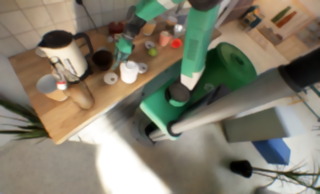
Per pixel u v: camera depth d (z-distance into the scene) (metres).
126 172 1.183
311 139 2.646
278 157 1.598
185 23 1.390
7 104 0.577
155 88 1.272
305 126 2.822
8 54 0.480
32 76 0.492
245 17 4.075
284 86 0.141
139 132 1.345
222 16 3.111
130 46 0.479
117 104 0.647
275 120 1.109
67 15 0.556
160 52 0.824
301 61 0.124
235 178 1.512
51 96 0.420
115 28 0.675
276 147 1.612
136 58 0.734
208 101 0.410
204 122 0.327
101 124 0.705
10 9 0.381
